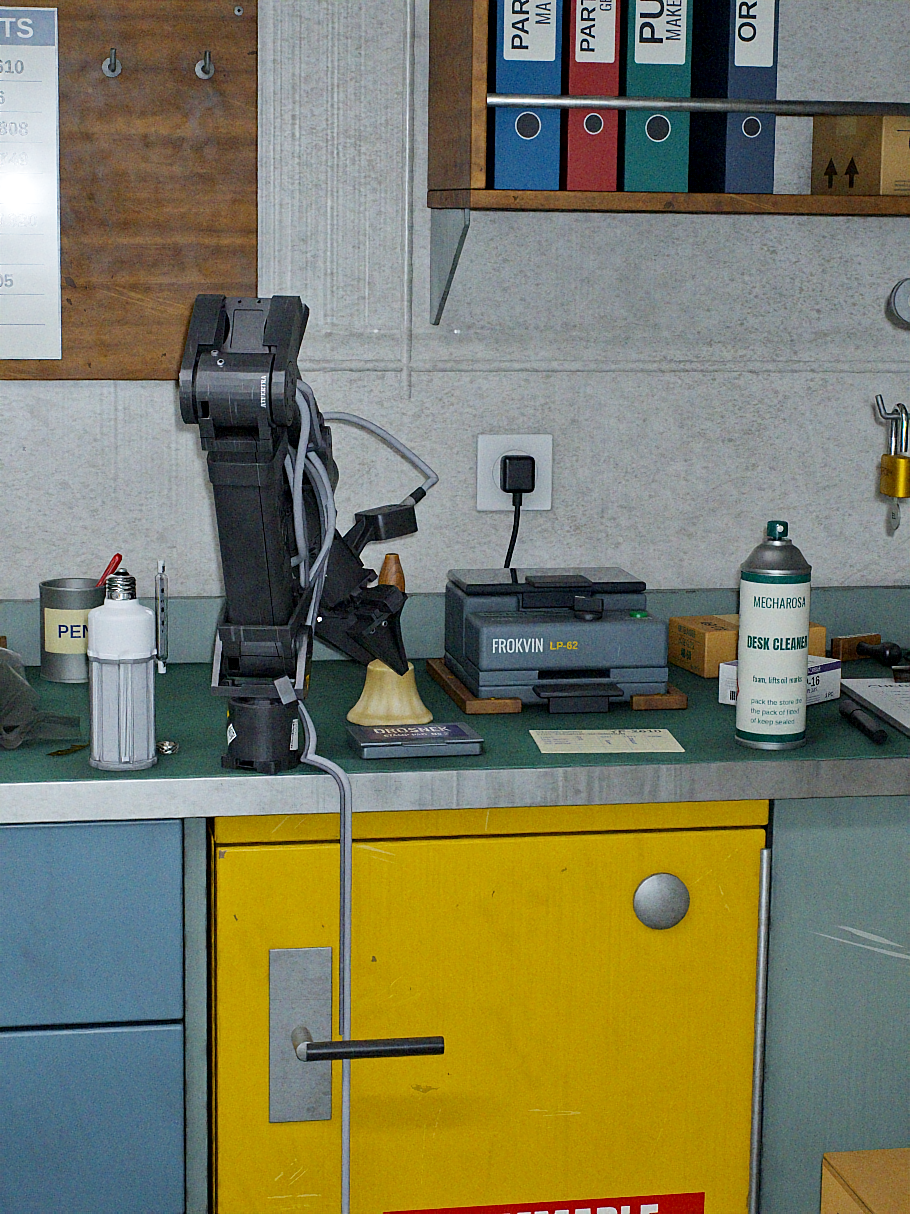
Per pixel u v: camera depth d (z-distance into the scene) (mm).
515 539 2643
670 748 2212
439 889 2158
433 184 2545
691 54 2385
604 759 2171
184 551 2607
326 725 2299
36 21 2475
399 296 2605
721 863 2203
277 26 2537
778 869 2222
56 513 2576
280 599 2072
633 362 2661
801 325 2691
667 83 2384
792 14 2634
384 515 2283
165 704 2386
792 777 2183
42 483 2568
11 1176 2117
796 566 2198
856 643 2670
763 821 2203
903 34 2659
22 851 2073
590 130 2378
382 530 2284
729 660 2558
